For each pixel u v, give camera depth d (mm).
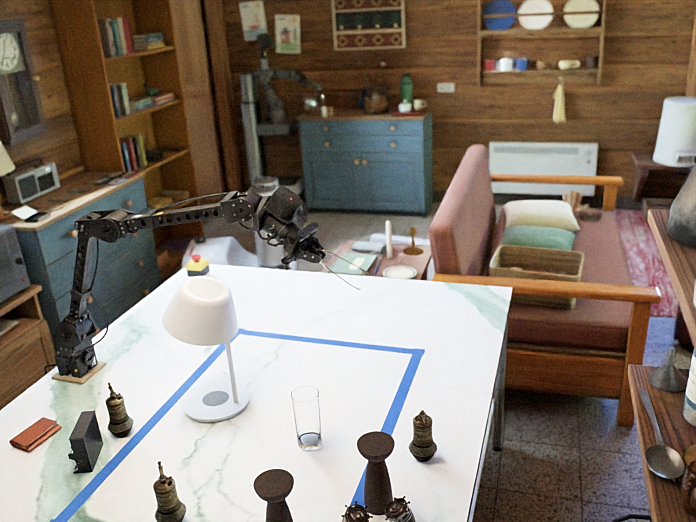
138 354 2058
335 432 1636
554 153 4990
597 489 2346
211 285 1655
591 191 5020
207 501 1435
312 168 5292
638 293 2417
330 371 1899
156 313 2320
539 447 2584
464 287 2359
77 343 1877
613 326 2584
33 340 2990
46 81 3554
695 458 1035
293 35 5316
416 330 2091
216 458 1570
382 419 1673
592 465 2465
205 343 1606
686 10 4424
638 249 4339
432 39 5020
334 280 2487
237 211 1574
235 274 2600
